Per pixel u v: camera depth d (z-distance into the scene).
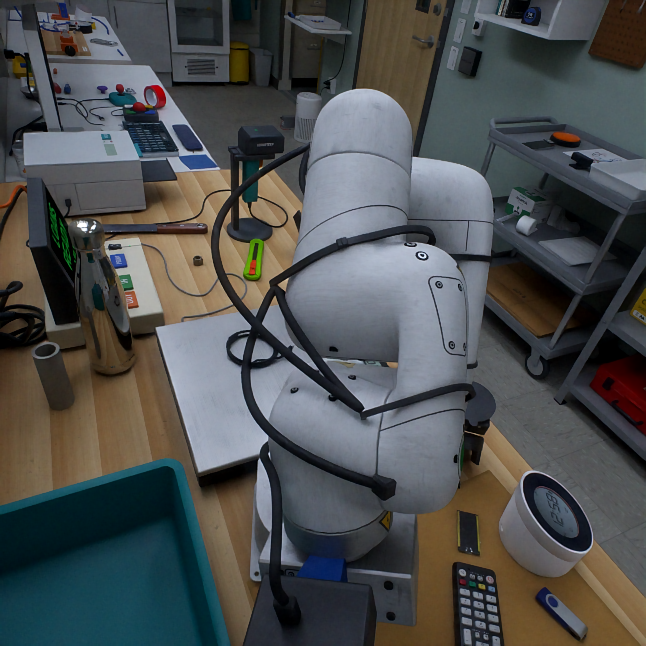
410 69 3.314
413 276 0.303
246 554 0.605
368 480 0.282
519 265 2.634
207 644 0.495
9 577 0.558
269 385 0.761
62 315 0.799
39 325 0.833
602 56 2.135
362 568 0.330
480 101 2.824
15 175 1.644
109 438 0.712
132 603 0.549
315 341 0.332
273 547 0.260
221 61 5.151
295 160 3.961
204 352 0.802
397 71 3.445
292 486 0.309
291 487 0.310
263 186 1.418
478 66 2.793
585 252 2.121
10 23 3.135
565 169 1.871
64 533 0.565
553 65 2.376
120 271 0.938
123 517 0.592
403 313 0.298
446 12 2.928
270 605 0.284
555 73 2.374
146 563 0.582
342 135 0.346
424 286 0.300
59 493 0.536
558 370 2.316
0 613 0.531
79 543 0.584
